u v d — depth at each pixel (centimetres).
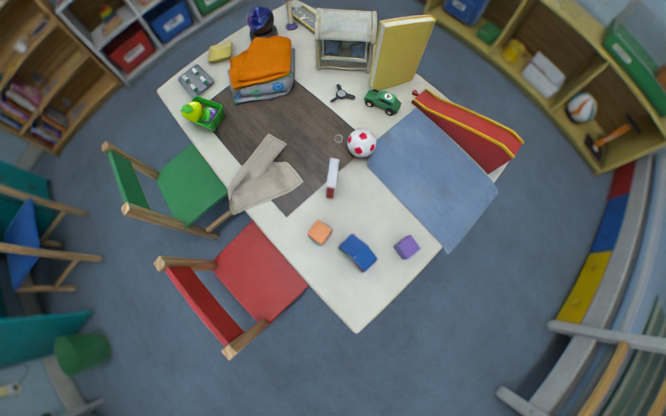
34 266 108.2
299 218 57.5
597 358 55.5
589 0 67.9
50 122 108.8
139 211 56.9
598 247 92.0
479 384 88.2
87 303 102.4
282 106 64.9
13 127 86.7
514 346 91.3
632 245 68.5
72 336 79.0
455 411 85.6
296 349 96.9
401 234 55.8
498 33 121.7
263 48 67.1
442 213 56.4
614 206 93.3
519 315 95.0
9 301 79.5
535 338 91.2
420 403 88.1
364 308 52.2
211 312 51.2
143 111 130.7
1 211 75.4
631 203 81.8
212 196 82.9
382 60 53.8
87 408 75.0
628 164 98.1
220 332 47.3
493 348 92.1
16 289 64.6
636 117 82.7
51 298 102.8
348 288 53.4
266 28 66.5
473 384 88.5
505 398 78.0
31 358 70.3
